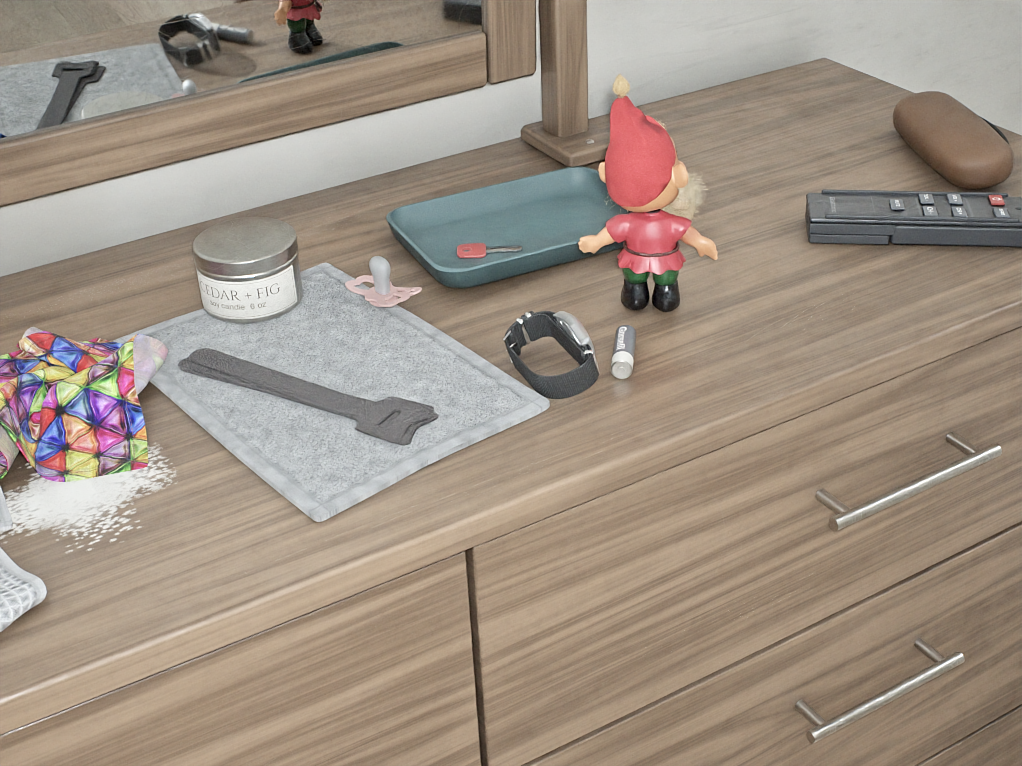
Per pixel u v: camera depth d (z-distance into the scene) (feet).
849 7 4.850
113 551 2.618
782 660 3.485
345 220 3.816
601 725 3.217
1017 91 5.515
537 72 4.299
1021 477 3.695
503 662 2.944
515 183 3.820
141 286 3.535
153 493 2.772
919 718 3.984
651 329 3.244
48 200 3.676
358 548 2.598
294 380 3.052
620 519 2.936
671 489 2.978
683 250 3.581
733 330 3.225
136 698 2.478
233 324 3.315
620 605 3.060
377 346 3.202
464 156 4.163
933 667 3.683
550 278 3.479
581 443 2.860
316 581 2.537
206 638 2.459
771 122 4.297
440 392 3.020
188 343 3.250
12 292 3.537
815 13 4.781
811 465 3.195
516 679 2.990
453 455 2.843
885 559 3.526
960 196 3.600
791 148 4.118
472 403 2.977
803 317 3.263
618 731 3.261
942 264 3.461
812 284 3.399
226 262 3.222
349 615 2.657
